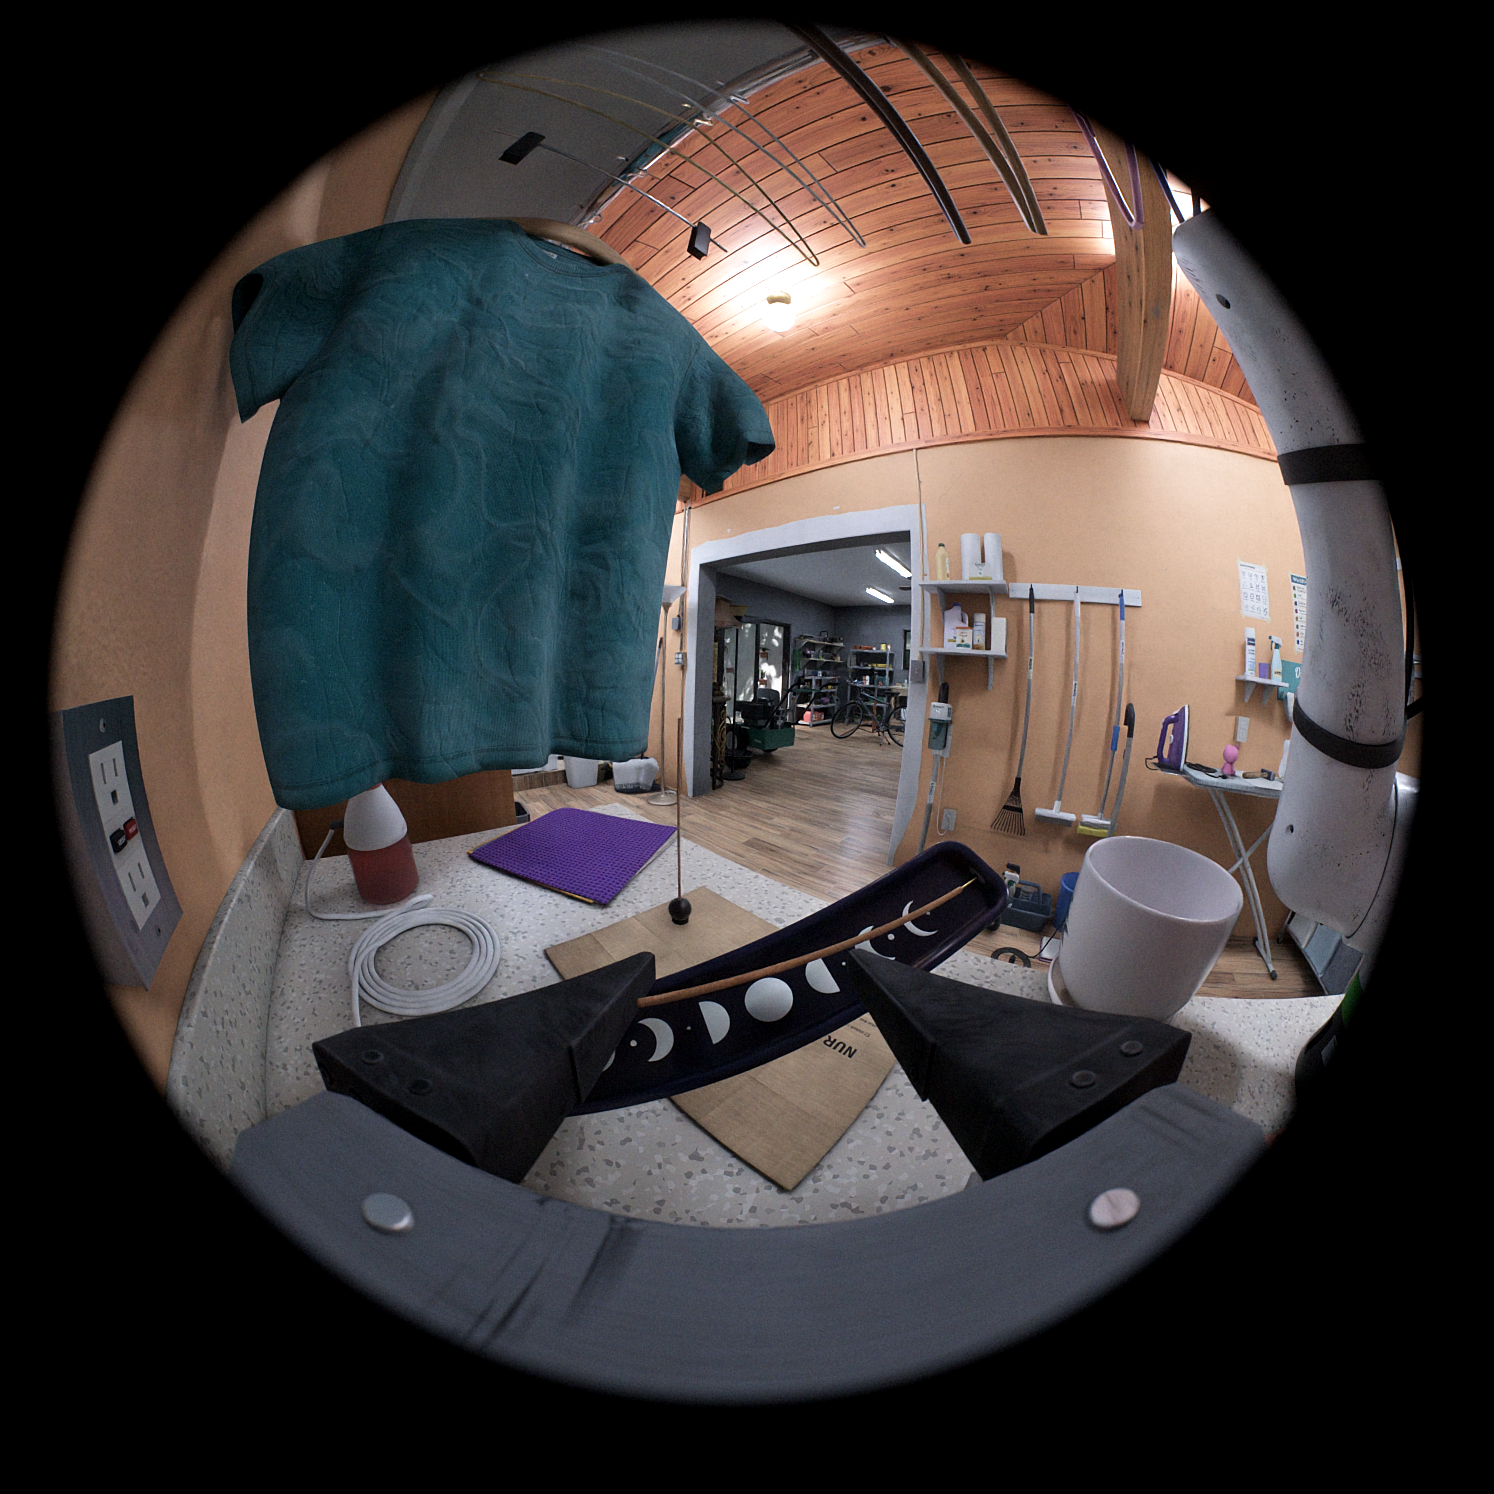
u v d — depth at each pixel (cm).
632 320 29.4
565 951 31.1
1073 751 149.7
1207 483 72.2
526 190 14.5
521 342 22.2
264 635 12.9
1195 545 88.2
